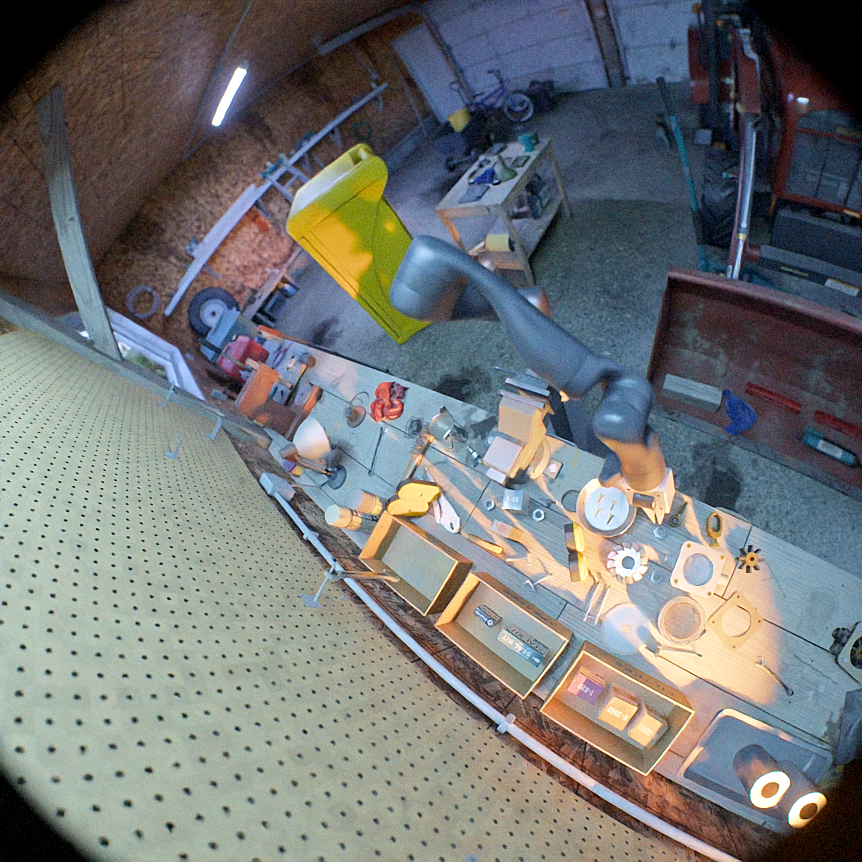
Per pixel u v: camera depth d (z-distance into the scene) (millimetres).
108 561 296
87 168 961
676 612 547
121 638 222
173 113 1405
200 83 1317
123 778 105
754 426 1087
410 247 365
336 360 1578
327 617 531
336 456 1301
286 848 126
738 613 466
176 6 443
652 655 535
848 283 605
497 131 3619
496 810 242
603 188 2134
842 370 741
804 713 277
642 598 602
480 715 477
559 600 701
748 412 1095
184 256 3395
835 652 284
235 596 428
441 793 253
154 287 3267
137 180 1893
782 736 266
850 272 586
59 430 418
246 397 1280
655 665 522
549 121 3081
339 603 604
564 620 674
